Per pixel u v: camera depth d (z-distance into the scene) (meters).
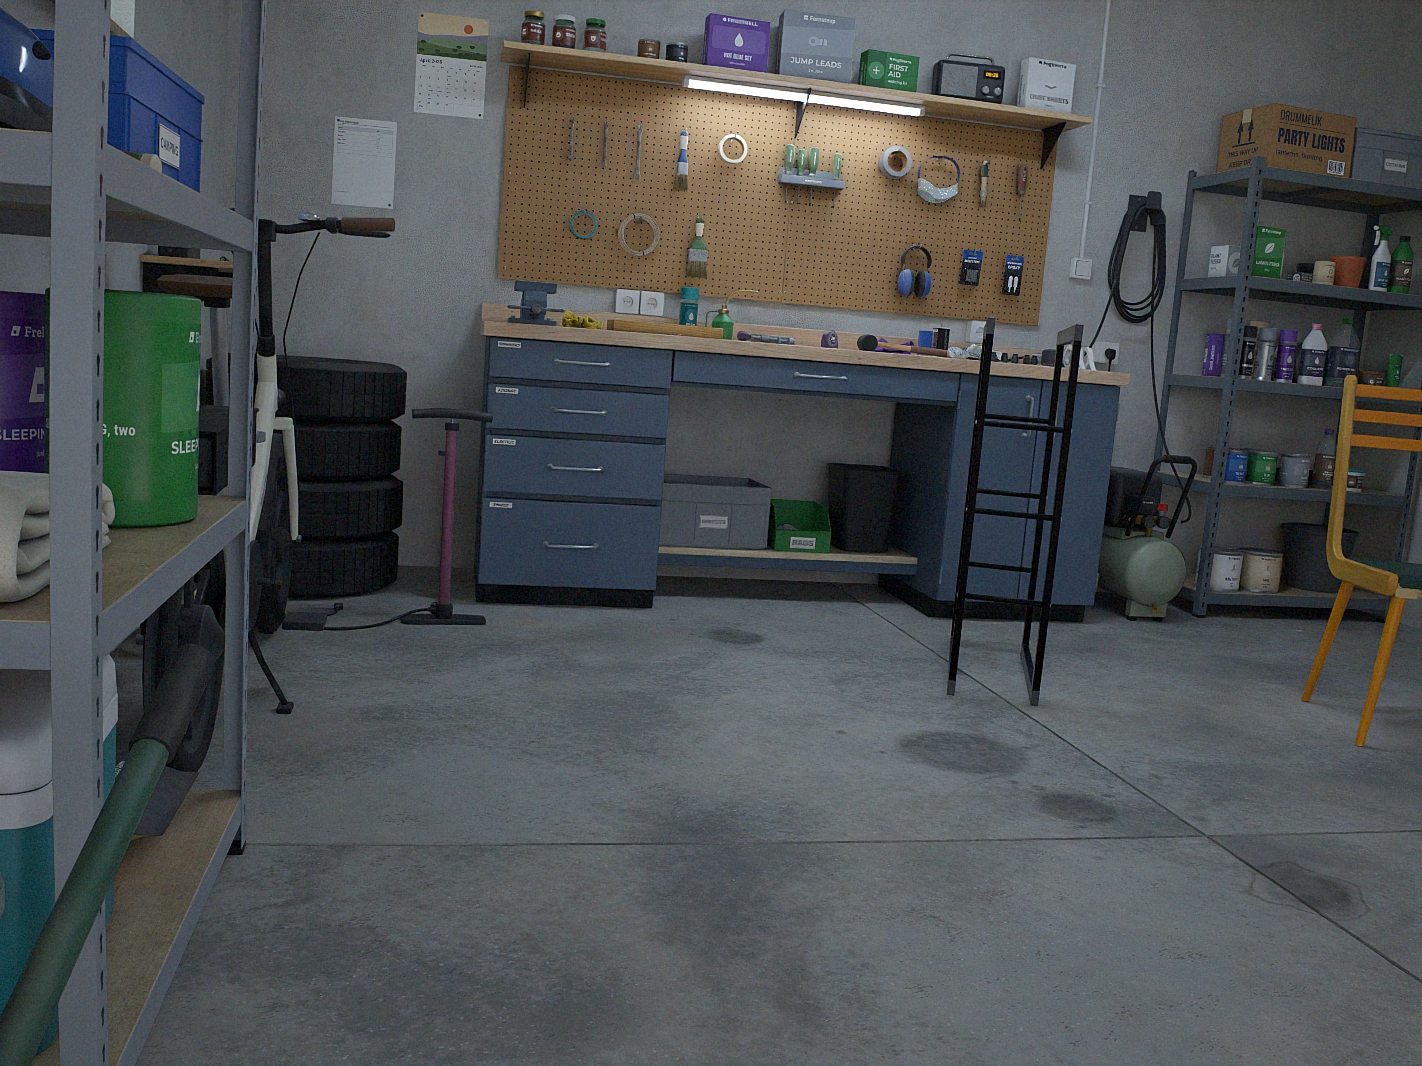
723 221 4.426
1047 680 3.468
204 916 1.719
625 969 1.674
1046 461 3.644
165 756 0.942
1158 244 4.754
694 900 1.905
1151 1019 1.638
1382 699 3.530
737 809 2.303
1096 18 4.604
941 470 4.175
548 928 1.775
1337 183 4.427
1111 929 1.906
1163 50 4.678
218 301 2.307
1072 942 1.853
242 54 1.771
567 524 3.866
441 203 4.244
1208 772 2.734
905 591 4.454
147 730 0.942
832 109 4.438
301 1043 1.433
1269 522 5.109
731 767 2.536
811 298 4.536
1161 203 4.658
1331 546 3.334
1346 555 4.778
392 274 4.250
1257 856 2.251
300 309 4.208
